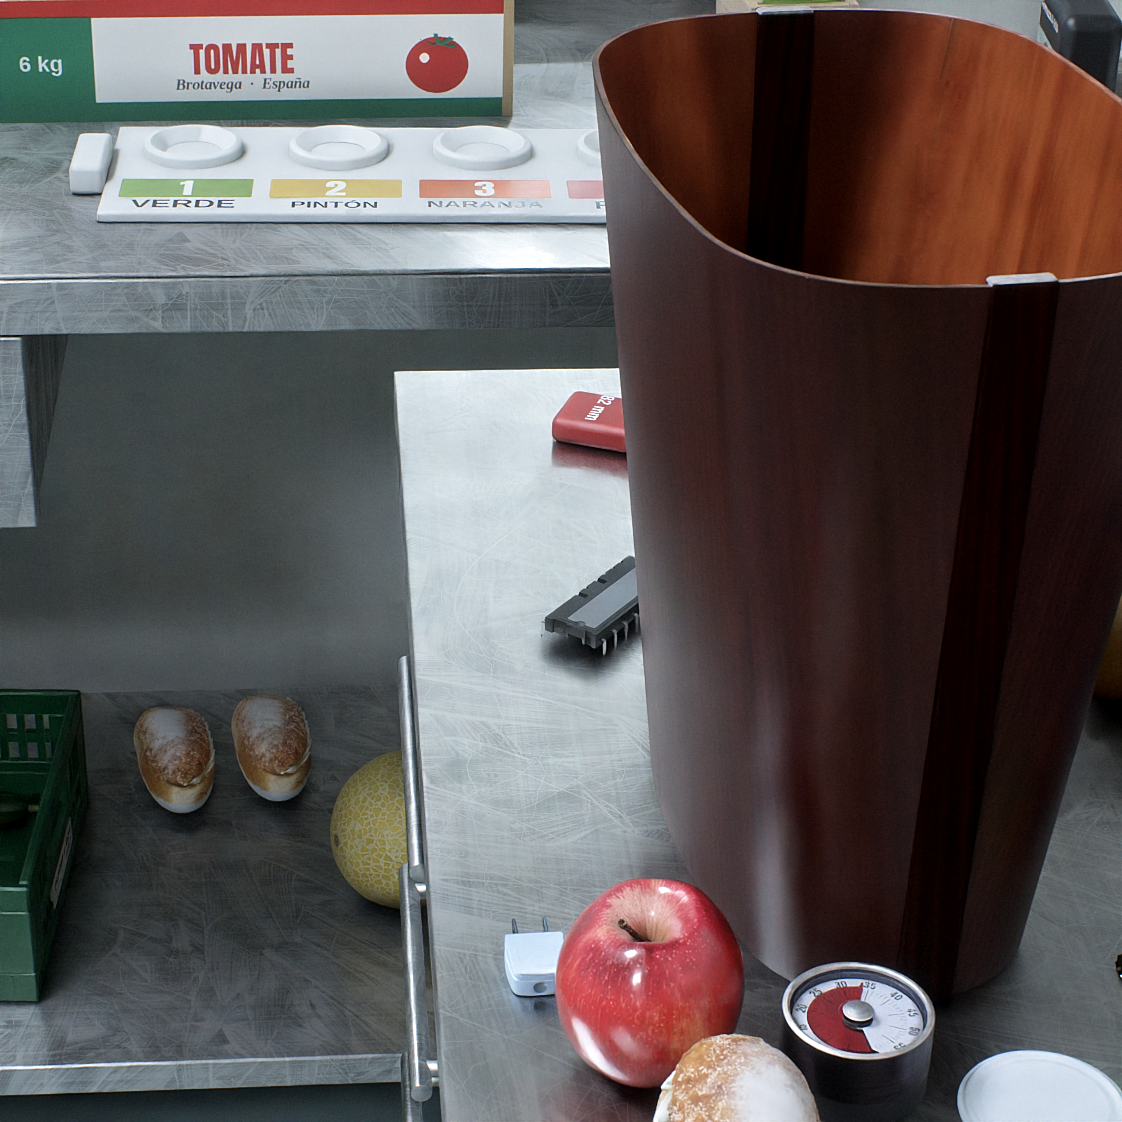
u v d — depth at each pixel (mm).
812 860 1054
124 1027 2148
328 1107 2365
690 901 1022
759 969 1104
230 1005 2176
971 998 1090
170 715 2435
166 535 2546
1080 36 1321
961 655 989
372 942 2254
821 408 937
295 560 2572
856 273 1226
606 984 1003
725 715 1060
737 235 1210
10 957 2143
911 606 978
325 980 2208
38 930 2162
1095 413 949
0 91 1967
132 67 1968
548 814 1198
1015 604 985
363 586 2593
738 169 1196
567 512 1448
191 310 1759
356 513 2552
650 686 1176
